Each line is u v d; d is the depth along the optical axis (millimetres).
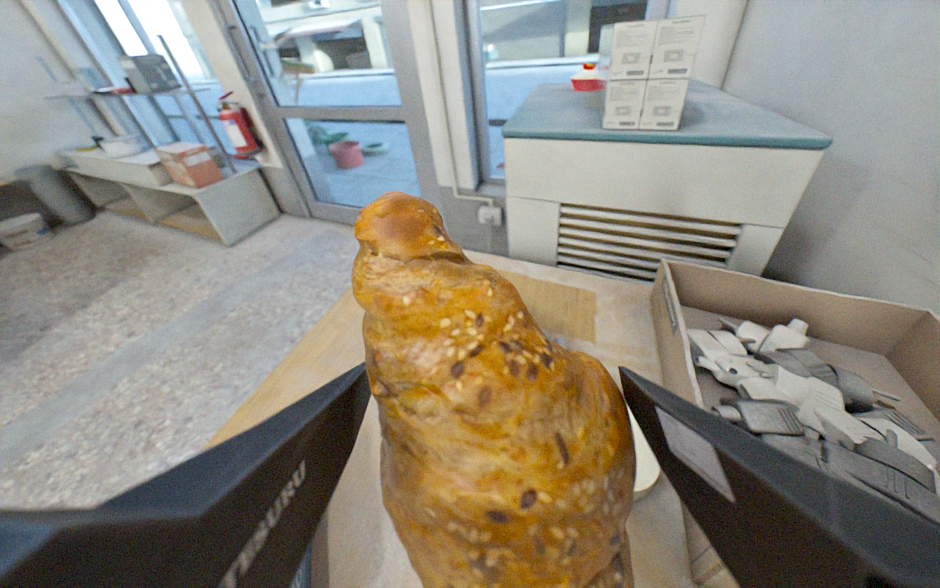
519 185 518
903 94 347
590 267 563
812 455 225
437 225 92
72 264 1643
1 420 912
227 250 1640
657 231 466
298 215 1909
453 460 61
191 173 1494
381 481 74
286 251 1585
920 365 277
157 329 1181
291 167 1707
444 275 80
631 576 66
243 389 935
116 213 2197
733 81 729
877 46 382
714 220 436
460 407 64
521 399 65
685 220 452
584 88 705
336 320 415
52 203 1979
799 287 315
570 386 70
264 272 1443
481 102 1170
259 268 1474
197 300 1309
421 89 1129
